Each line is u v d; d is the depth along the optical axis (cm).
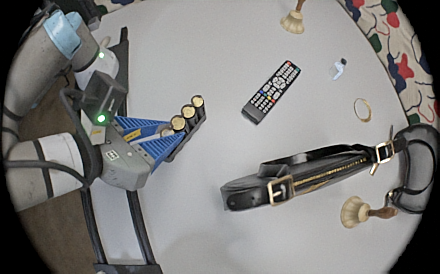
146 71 47.7
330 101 45.6
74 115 12.6
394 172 39.7
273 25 53.0
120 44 47.8
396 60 43.9
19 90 10.8
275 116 44.2
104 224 36.5
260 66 48.1
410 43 34.0
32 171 10.7
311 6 57.6
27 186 9.9
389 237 33.9
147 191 39.2
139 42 50.9
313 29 53.4
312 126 43.6
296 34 52.2
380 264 31.4
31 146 11.6
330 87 46.8
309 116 44.3
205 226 37.3
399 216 35.5
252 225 37.3
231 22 52.9
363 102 45.9
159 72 47.6
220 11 54.6
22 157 10.1
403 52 39.0
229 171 40.7
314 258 34.4
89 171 17.4
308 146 42.2
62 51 13.2
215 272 34.1
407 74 40.0
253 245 36.0
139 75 47.4
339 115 44.5
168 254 35.2
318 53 50.2
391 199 35.4
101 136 18.6
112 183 20.1
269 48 50.0
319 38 52.2
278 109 44.7
